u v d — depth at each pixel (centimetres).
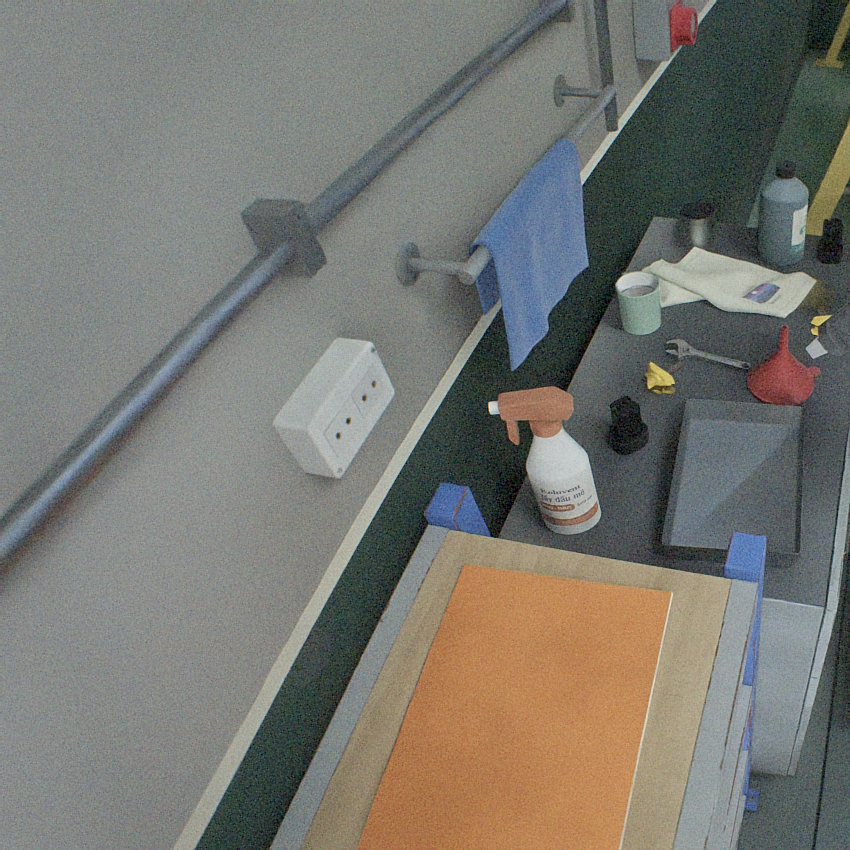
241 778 59.0
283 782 64.9
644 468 113.0
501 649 73.1
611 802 63.9
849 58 456.3
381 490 77.6
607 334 132.8
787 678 119.3
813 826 162.0
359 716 68.1
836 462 115.2
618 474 112.1
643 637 74.8
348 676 75.0
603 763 66.2
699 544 104.4
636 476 112.0
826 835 160.7
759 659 115.2
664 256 149.0
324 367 63.3
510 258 80.5
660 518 107.1
